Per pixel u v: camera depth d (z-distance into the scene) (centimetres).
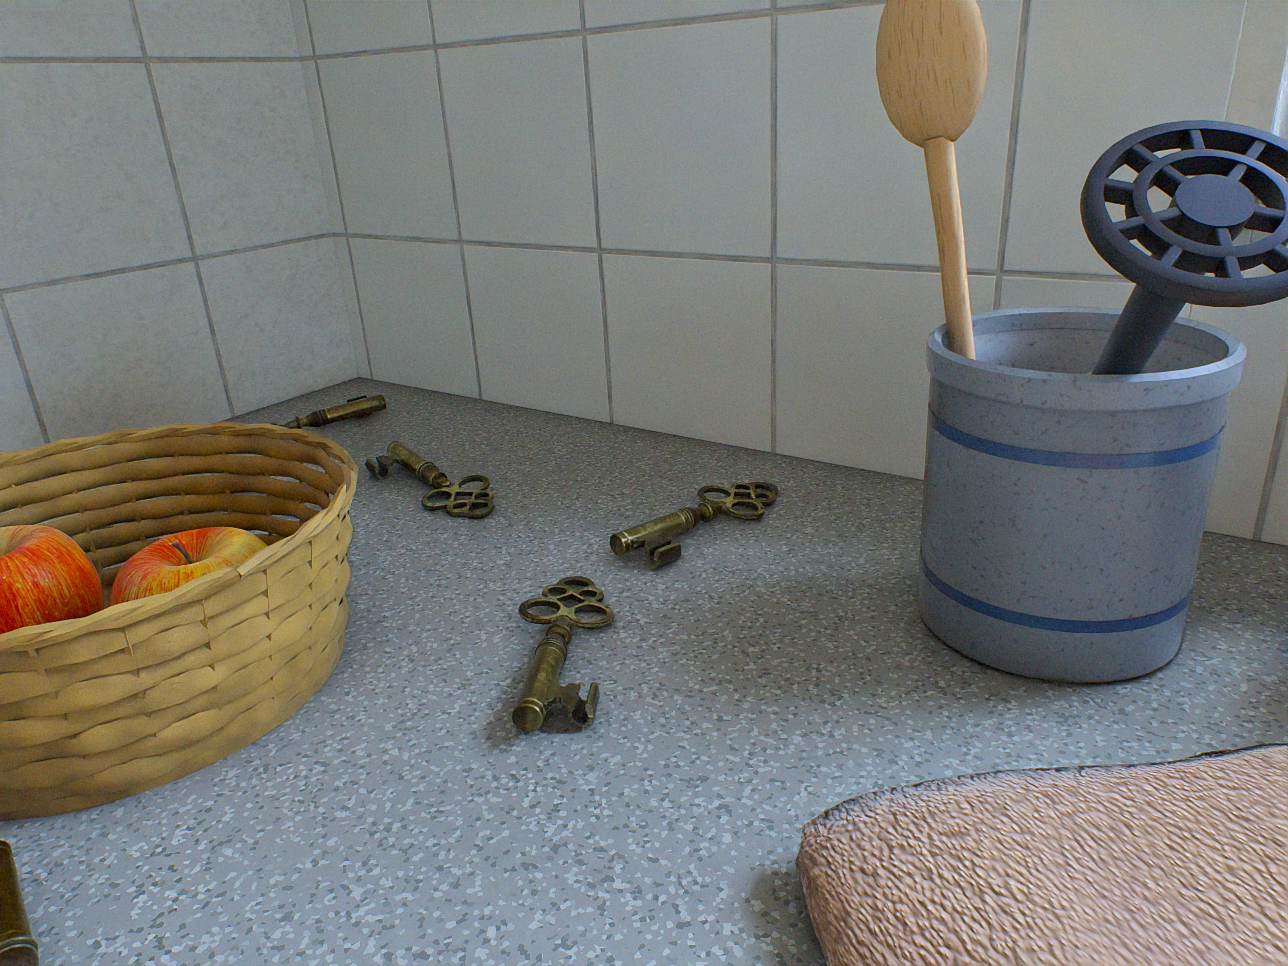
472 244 80.9
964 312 44.3
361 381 94.9
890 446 64.7
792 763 38.5
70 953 32.1
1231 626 46.0
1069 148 52.4
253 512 55.0
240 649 39.2
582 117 70.0
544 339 79.8
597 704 41.8
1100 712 40.5
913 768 37.9
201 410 83.5
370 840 35.9
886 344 62.3
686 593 51.8
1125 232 30.2
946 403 41.9
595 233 73.0
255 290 85.6
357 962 30.9
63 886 34.8
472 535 60.2
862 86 57.6
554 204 74.3
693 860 34.0
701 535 58.3
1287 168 31.2
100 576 54.6
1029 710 40.9
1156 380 36.4
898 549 55.2
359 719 42.9
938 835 30.9
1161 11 48.1
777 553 55.5
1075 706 41.0
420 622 50.5
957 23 39.8
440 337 87.3
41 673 34.8
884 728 40.2
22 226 70.1
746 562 54.7
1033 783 33.0
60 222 72.0
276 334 88.1
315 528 41.2
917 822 31.5
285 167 85.9
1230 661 43.4
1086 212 30.7
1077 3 50.0
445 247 82.9
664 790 37.5
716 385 71.3
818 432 67.6
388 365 93.1
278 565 39.8
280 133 84.9
